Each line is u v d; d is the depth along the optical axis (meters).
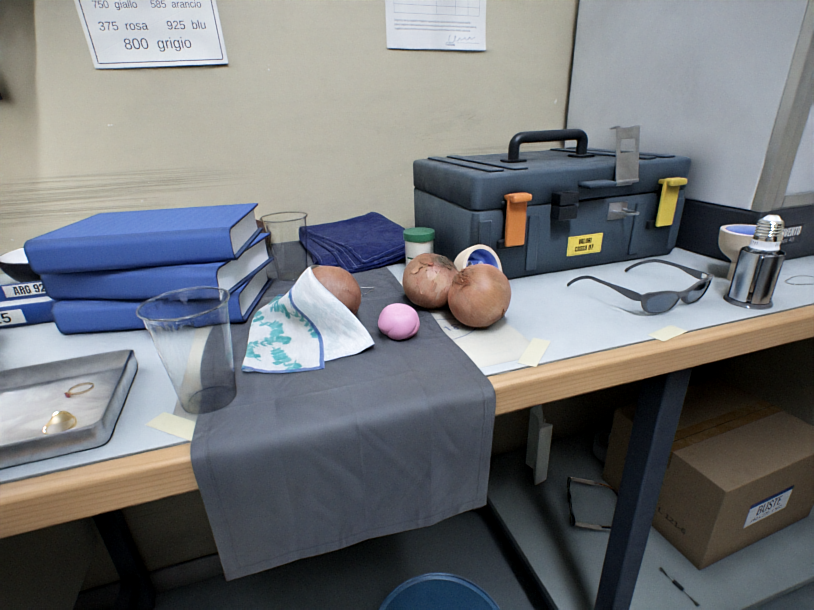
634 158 0.640
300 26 0.797
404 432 0.385
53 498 0.315
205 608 1.120
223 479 0.347
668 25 0.724
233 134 0.828
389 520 0.420
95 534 0.976
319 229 0.862
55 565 0.813
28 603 0.724
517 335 0.497
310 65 0.825
